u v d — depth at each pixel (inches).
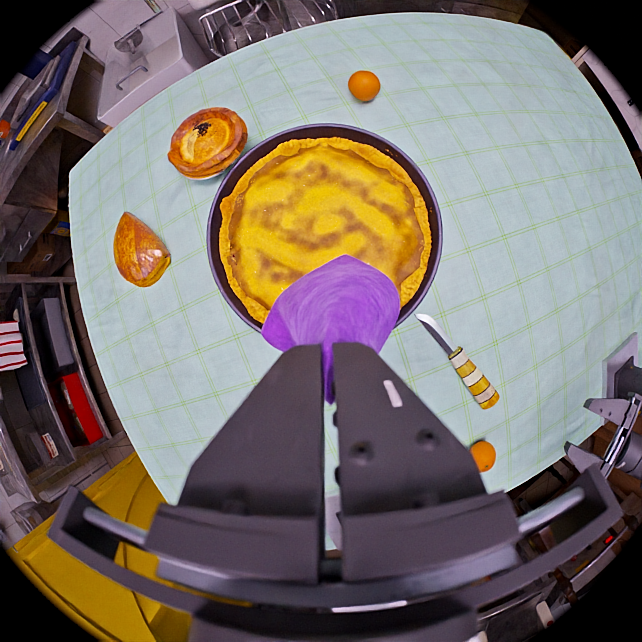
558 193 11.33
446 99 11.74
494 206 12.22
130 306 15.39
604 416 7.23
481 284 12.78
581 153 10.37
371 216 11.22
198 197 14.16
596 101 8.62
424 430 2.47
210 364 14.97
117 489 28.08
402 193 11.31
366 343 5.89
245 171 11.97
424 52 11.32
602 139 9.48
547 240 11.87
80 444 44.88
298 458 2.36
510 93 10.81
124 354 15.81
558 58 8.61
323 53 12.25
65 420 47.86
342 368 3.58
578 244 11.46
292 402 3.08
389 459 2.25
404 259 11.66
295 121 13.08
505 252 12.40
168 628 11.01
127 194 14.77
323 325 4.94
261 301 12.63
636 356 10.45
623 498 19.22
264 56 12.70
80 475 46.56
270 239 11.91
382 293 7.21
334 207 11.39
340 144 11.37
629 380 9.59
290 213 11.92
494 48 10.16
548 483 43.35
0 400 22.95
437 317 13.26
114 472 31.38
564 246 11.69
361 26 11.53
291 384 3.38
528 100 10.61
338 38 11.93
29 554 8.03
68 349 45.97
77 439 49.27
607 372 11.17
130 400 16.14
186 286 14.72
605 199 10.45
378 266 11.76
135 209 14.77
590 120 9.44
